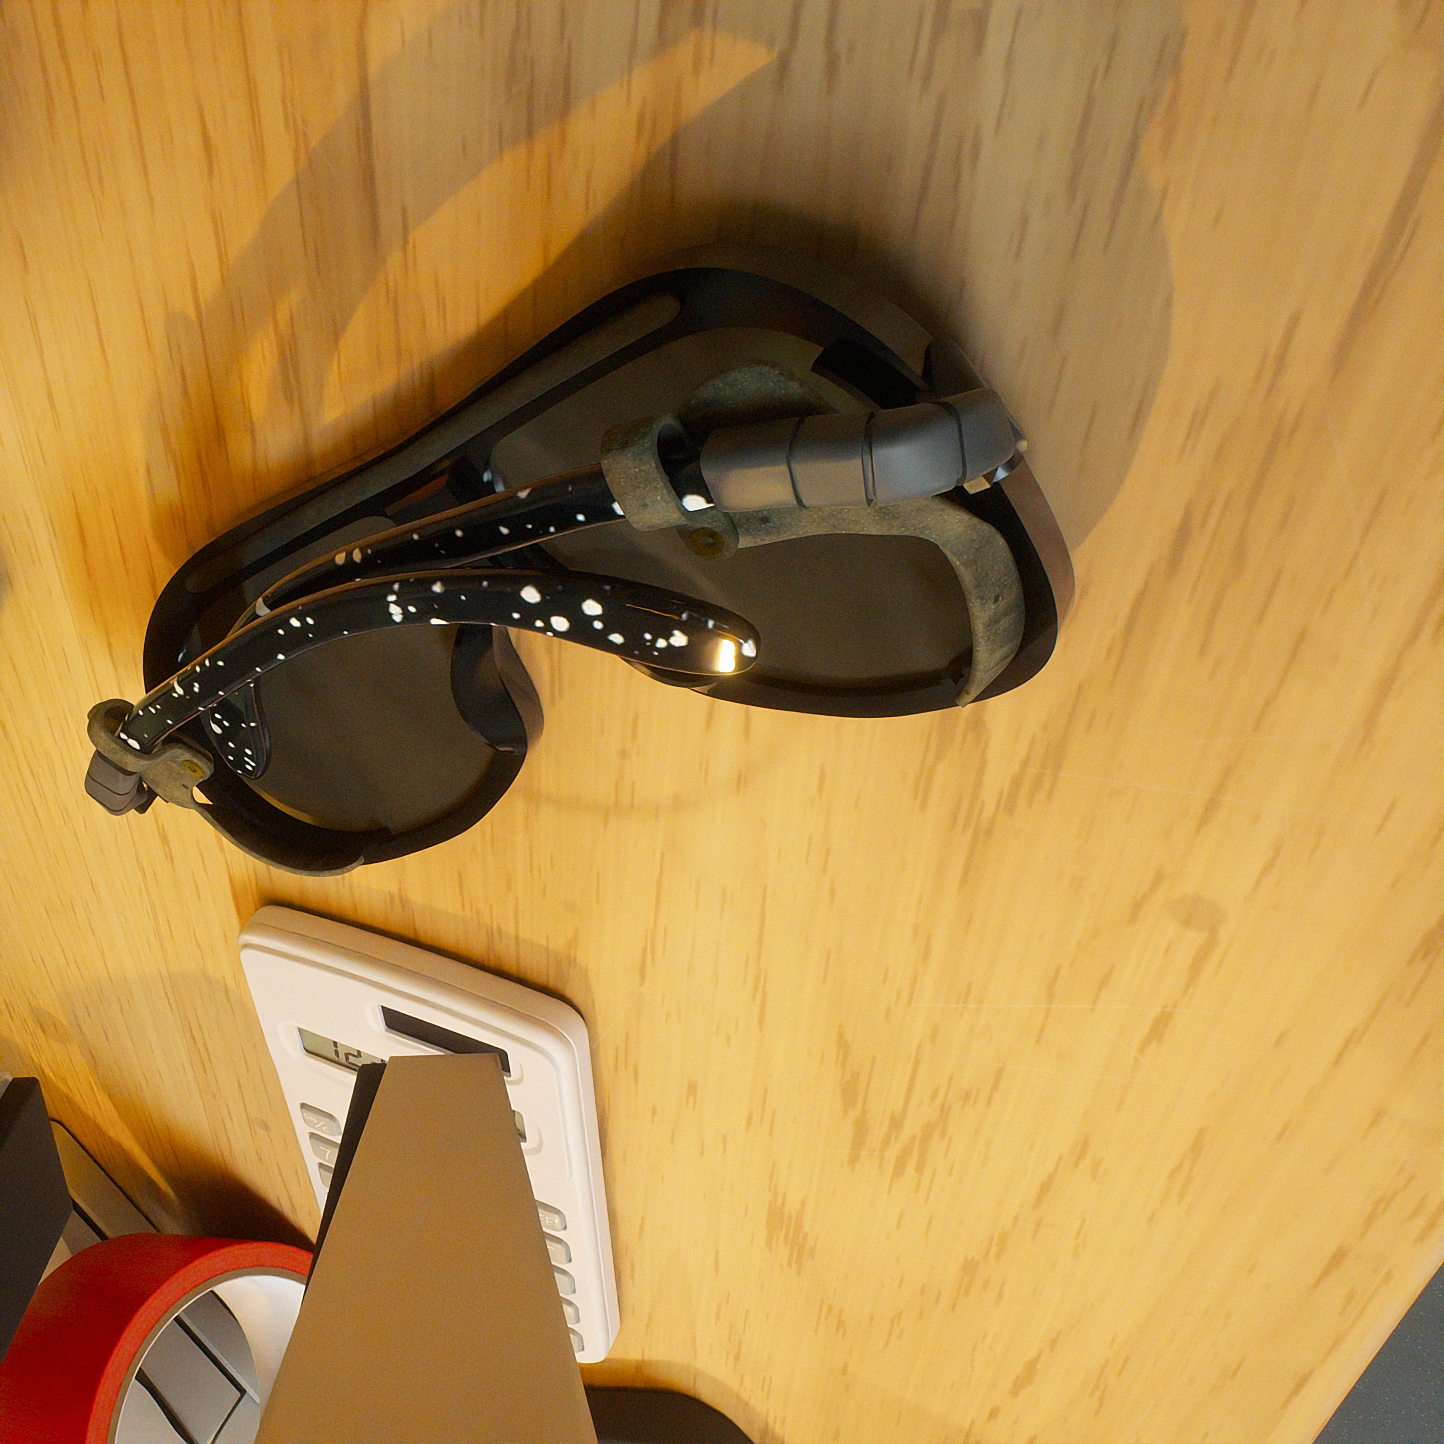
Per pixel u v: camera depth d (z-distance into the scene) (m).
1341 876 0.177
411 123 0.178
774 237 0.164
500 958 0.272
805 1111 0.254
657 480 0.148
